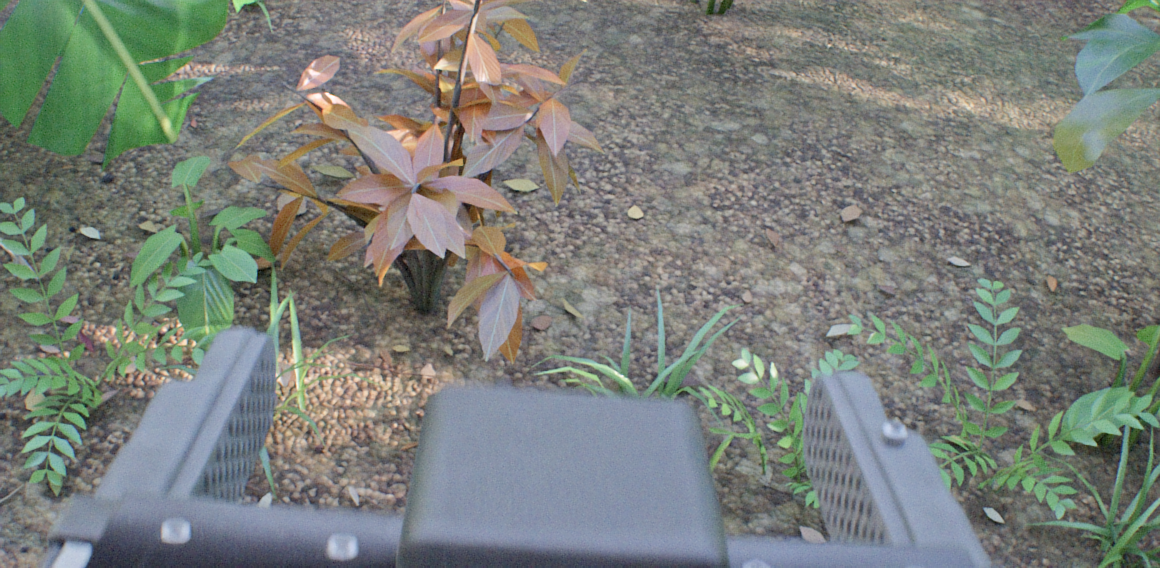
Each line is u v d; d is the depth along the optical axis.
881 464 0.205
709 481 0.129
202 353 1.990
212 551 0.144
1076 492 2.017
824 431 0.229
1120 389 2.188
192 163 2.328
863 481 0.203
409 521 0.117
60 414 2.010
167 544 0.144
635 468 0.129
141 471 0.181
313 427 2.049
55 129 1.907
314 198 2.308
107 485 0.177
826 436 0.230
